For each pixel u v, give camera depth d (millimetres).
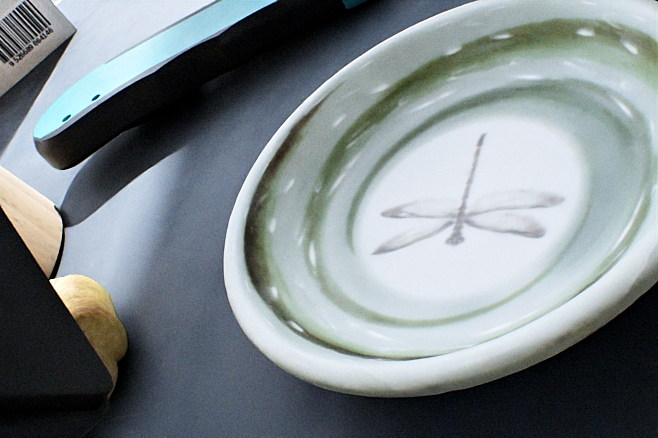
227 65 242
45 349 63
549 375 116
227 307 171
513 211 132
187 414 154
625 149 125
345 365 109
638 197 116
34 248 224
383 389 103
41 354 62
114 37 360
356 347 123
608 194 121
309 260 148
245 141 220
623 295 93
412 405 126
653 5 126
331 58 225
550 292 114
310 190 161
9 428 55
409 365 102
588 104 137
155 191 229
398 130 164
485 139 149
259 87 239
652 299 115
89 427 66
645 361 109
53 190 273
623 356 112
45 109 343
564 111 141
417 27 163
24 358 59
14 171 309
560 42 146
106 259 217
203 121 244
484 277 125
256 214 153
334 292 140
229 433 144
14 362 58
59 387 60
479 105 156
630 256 95
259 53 243
